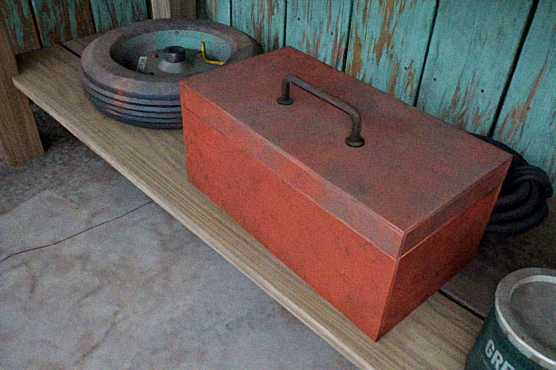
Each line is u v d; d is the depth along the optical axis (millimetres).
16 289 850
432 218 494
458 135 599
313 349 785
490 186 569
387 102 655
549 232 726
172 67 958
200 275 893
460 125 941
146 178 782
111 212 1012
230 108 625
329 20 1056
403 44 955
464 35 863
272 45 1211
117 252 927
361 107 642
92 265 900
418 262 530
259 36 1230
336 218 531
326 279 592
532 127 846
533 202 724
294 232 605
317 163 541
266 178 606
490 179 556
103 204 1030
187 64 972
